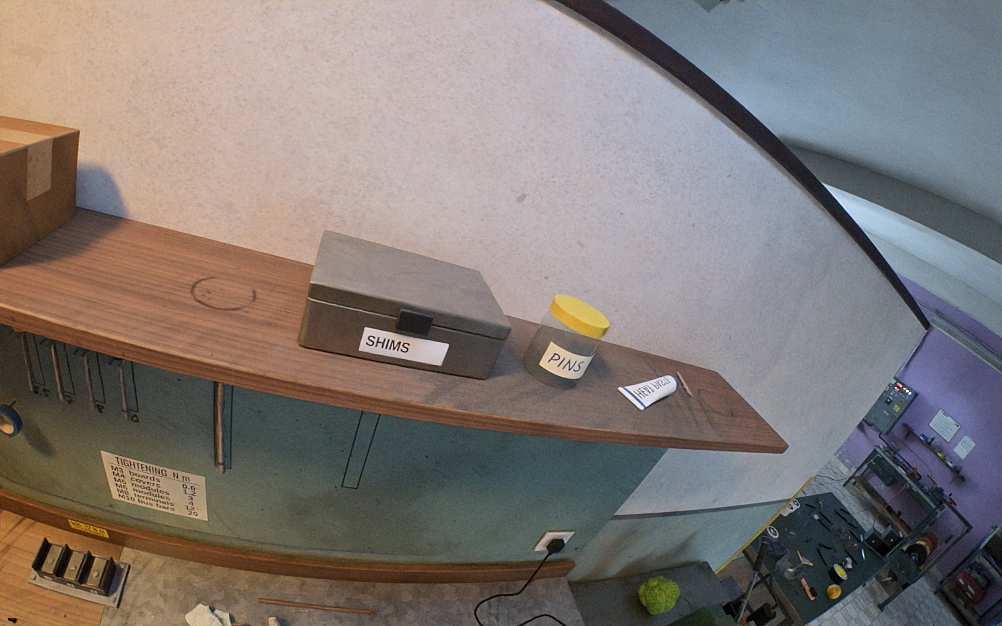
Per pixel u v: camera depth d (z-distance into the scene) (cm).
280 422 60.4
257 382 31.6
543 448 79.0
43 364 43.0
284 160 43.8
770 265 73.1
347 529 78.3
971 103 116.7
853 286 85.6
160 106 35.7
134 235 38.2
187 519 66.6
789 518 208.3
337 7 36.5
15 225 24.1
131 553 65.4
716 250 67.4
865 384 118.0
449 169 49.9
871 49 144.0
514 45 43.6
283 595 77.4
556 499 90.1
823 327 90.0
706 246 66.4
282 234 48.3
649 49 46.0
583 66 46.7
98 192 37.5
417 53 41.6
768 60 232.8
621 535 114.8
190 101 36.7
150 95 34.6
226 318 34.7
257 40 35.8
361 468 69.8
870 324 98.1
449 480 77.1
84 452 52.6
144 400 51.6
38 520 55.5
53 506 56.6
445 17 40.1
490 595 100.2
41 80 27.8
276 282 43.8
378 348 38.6
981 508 320.8
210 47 34.4
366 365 38.4
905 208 257.1
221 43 34.6
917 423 442.6
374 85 42.3
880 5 110.6
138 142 36.7
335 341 36.9
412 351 39.9
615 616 117.1
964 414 377.9
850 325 94.2
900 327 107.0
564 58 45.7
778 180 63.1
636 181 57.0
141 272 33.8
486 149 49.7
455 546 90.8
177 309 32.3
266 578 78.8
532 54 44.6
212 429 57.7
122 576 59.5
